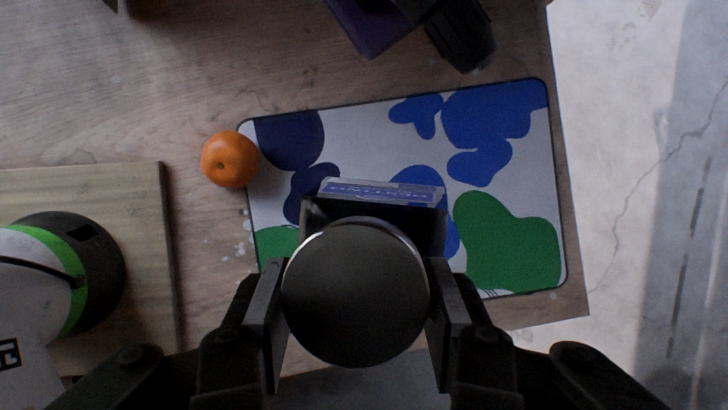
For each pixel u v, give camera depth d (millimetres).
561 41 1461
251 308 113
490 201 590
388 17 494
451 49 340
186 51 555
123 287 555
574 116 1483
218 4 553
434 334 122
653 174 1514
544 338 1539
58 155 556
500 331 103
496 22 574
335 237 117
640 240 1530
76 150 557
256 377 89
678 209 1529
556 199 595
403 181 581
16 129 551
